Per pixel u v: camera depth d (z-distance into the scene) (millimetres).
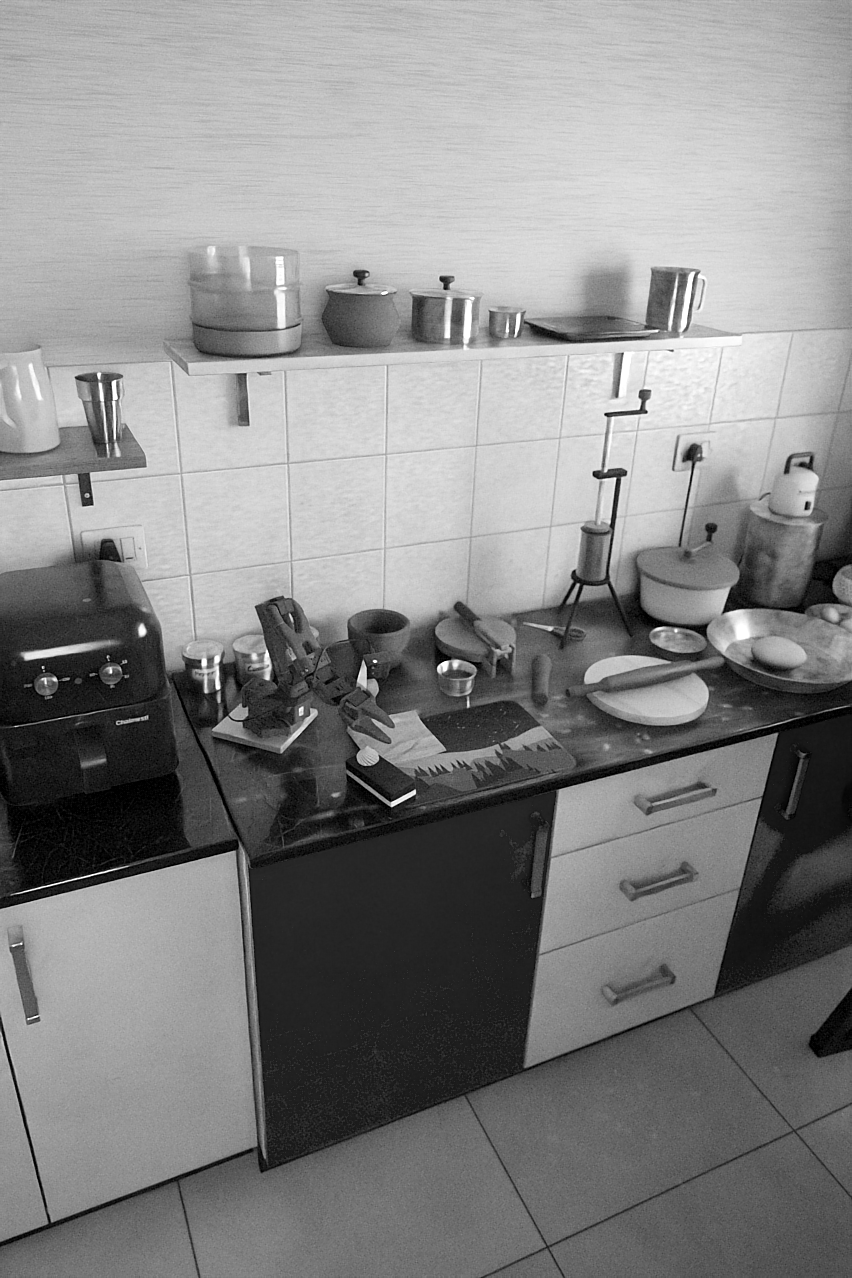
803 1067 2116
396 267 1713
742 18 1780
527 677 1901
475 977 1769
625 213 1855
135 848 1401
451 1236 1759
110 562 1565
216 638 1882
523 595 2158
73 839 1414
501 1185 1850
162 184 1500
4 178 1410
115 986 1485
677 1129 1970
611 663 1899
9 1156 1547
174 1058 1606
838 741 1925
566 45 1667
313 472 1814
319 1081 1713
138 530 1712
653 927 1939
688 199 1899
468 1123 1965
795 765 1899
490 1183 1852
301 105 1533
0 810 1469
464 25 1583
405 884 1584
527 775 1597
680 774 1760
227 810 1508
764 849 1984
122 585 1486
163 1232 1747
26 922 1365
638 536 2225
